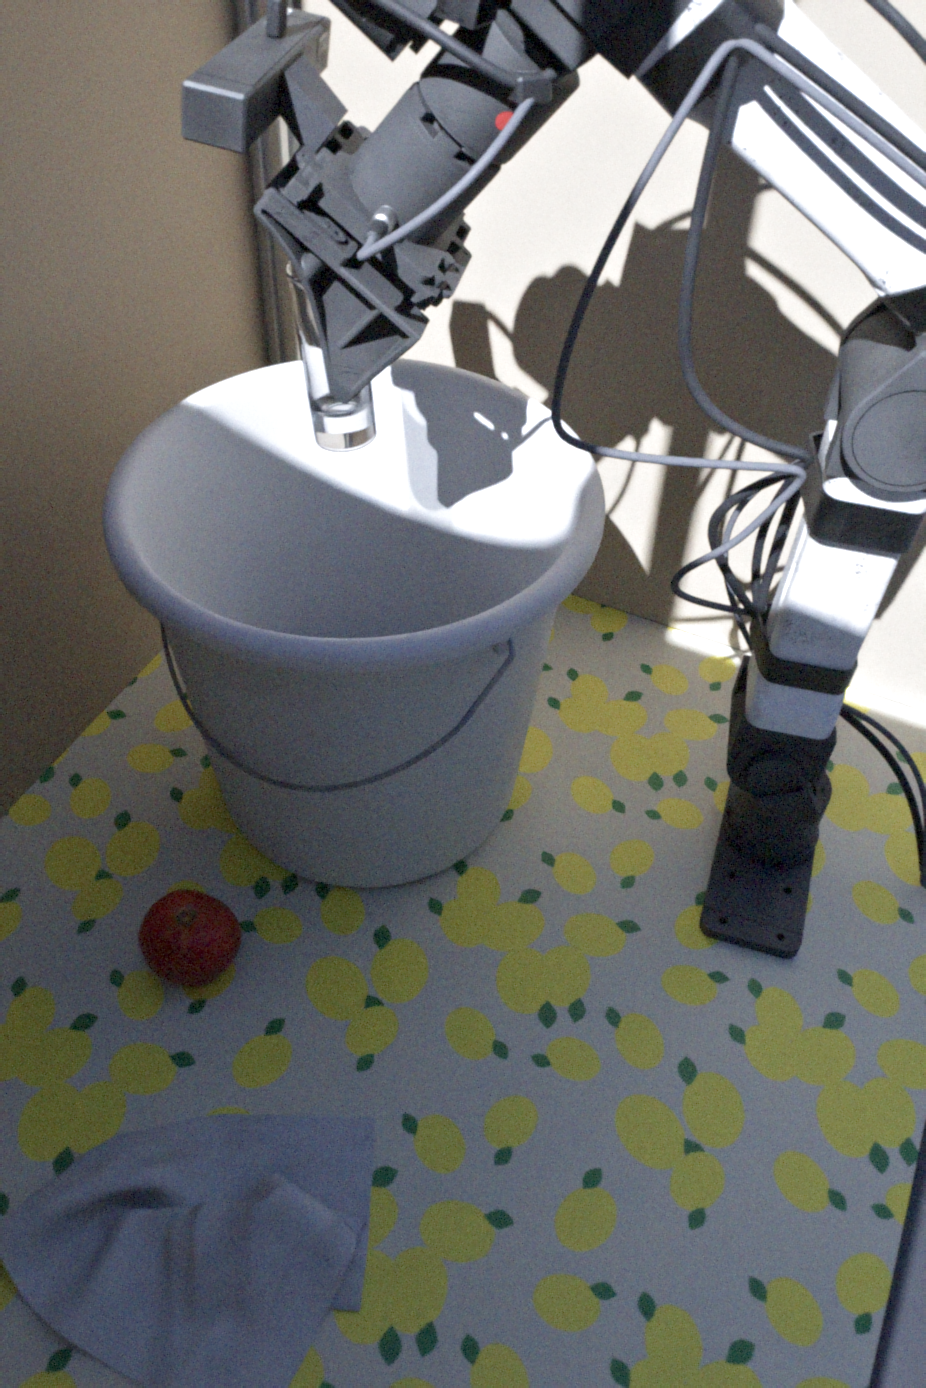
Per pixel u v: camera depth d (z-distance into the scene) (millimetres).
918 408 516
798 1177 654
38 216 657
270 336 932
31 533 750
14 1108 670
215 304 853
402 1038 711
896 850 825
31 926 759
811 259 724
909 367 502
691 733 901
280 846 759
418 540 842
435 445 785
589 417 882
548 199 777
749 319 770
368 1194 640
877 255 489
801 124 459
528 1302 603
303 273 544
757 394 805
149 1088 682
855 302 729
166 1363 574
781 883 789
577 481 675
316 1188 642
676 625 984
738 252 742
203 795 843
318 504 819
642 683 939
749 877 792
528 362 873
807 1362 584
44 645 803
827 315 744
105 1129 663
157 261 772
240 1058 698
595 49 448
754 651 700
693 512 898
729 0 418
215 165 793
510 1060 703
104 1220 624
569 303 824
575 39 441
